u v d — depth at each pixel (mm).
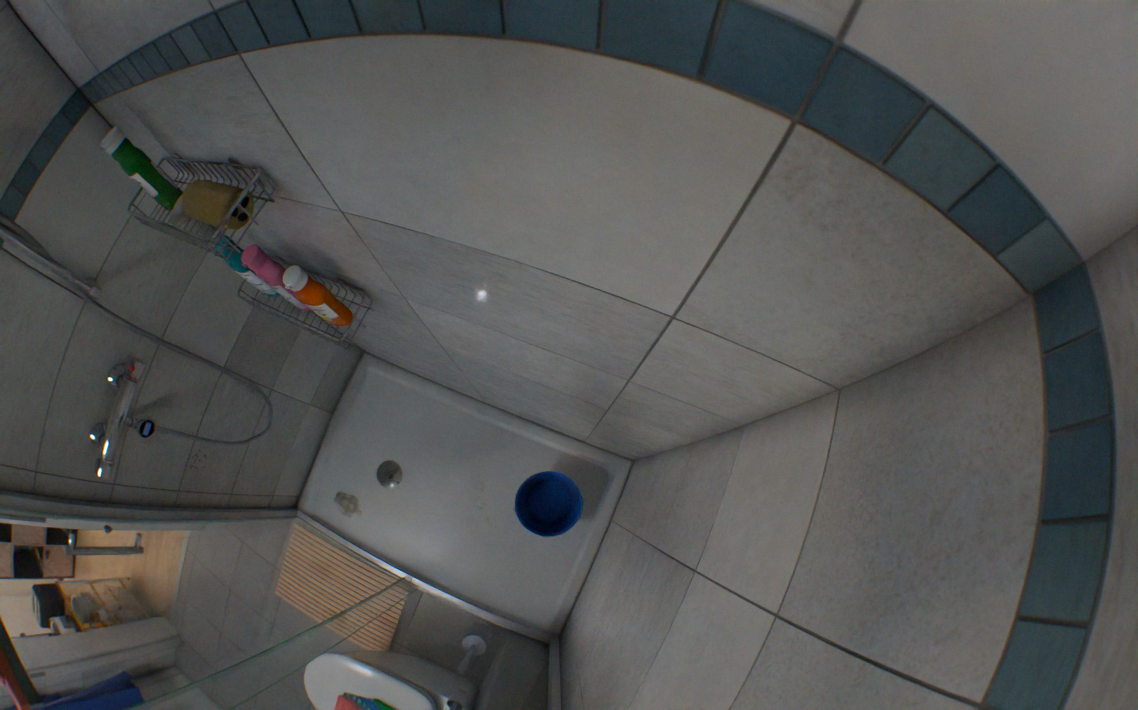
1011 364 137
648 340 457
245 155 353
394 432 1565
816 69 114
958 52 61
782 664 248
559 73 176
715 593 443
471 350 838
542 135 226
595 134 211
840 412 346
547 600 1378
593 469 1519
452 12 150
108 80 204
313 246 588
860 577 220
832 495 308
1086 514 53
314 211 453
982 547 120
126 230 472
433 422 1575
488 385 1161
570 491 1469
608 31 141
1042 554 74
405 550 1431
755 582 368
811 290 253
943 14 52
